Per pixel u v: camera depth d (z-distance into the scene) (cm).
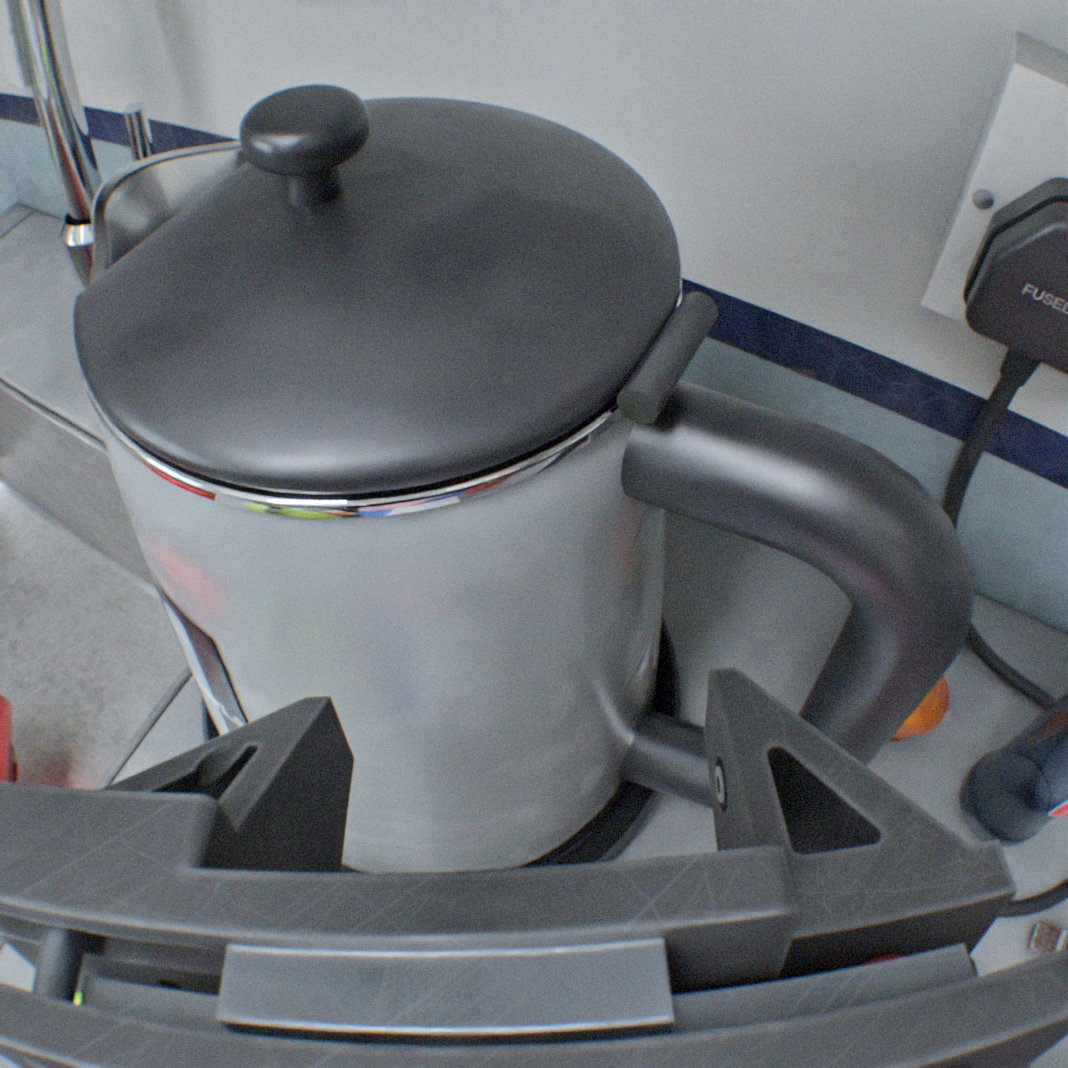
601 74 27.9
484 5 27.7
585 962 6.6
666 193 30.4
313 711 11.9
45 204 51.8
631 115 28.6
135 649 50.4
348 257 14.0
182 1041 5.7
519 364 13.0
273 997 6.4
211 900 6.9
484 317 13.4
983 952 26.9
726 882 6.9
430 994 6.4
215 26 33.5
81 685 48.5
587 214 15.4
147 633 51.2
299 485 12.0
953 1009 5.6
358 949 6.7
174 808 7.8
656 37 25.9
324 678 15.9
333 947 6.7
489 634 15.6
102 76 39.2
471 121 17.4
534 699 18.2
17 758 44.9
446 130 17.0
